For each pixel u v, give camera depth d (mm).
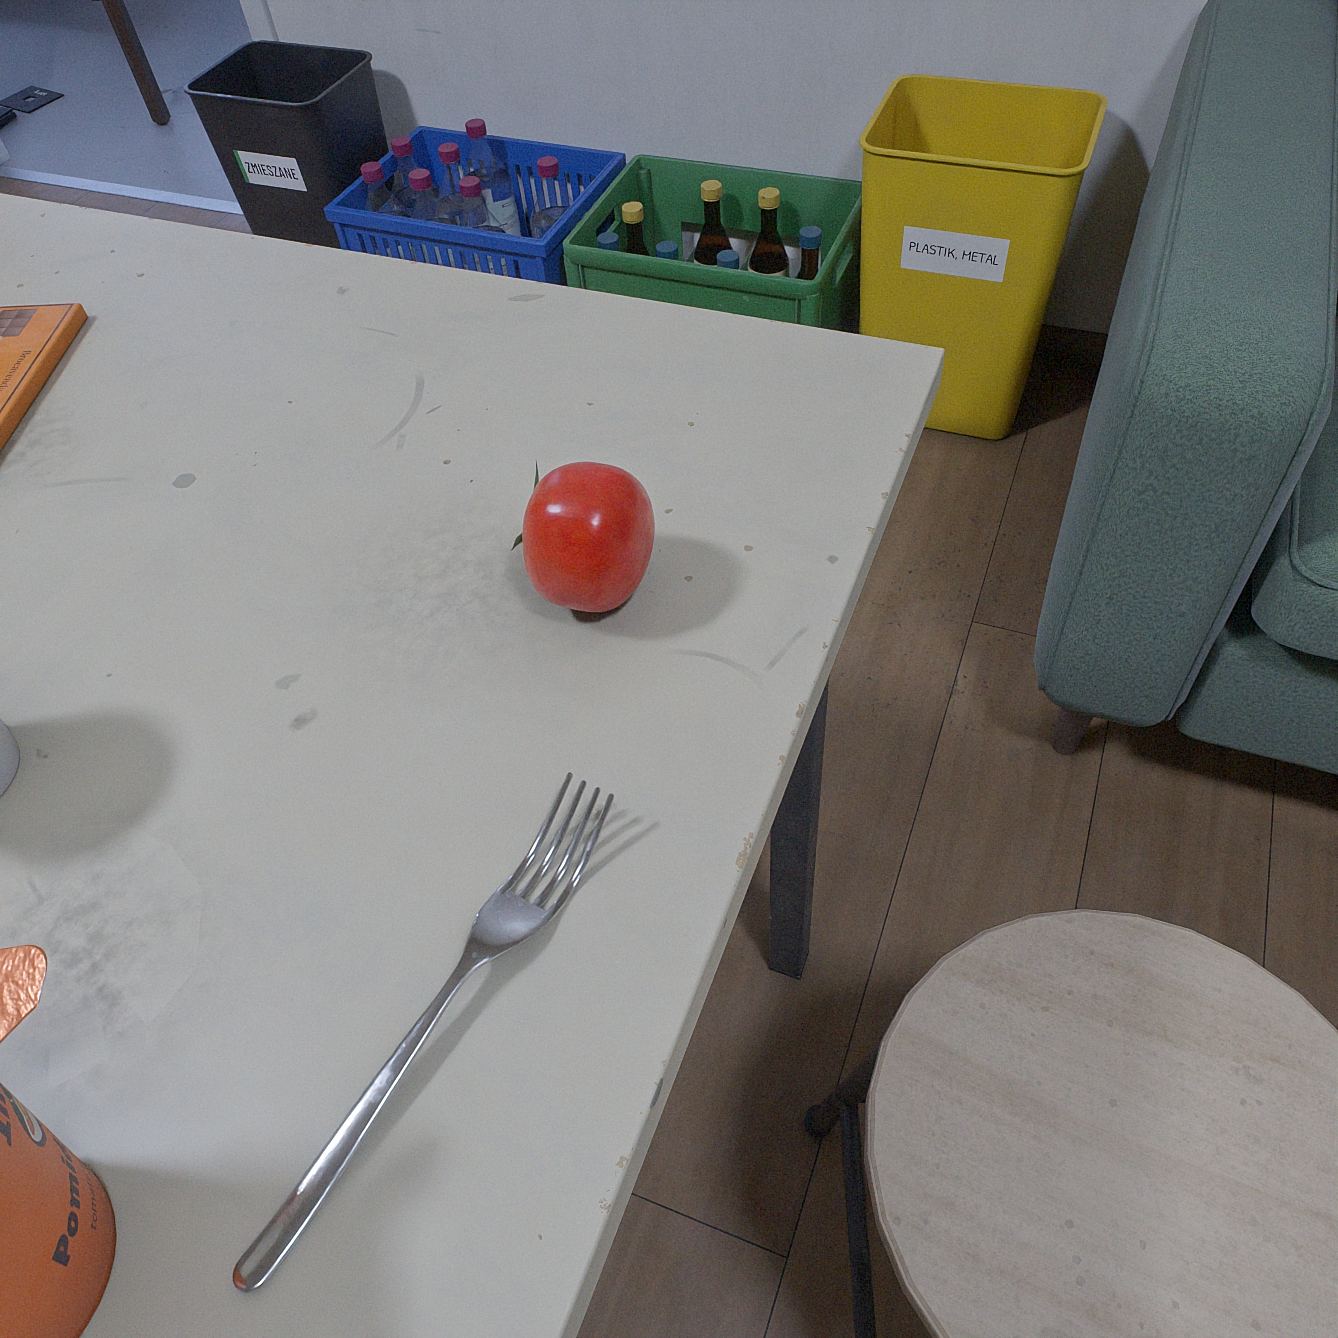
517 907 401
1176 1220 573
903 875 1217
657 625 491
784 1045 1104
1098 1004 649
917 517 1582
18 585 534
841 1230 993
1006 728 1335
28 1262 286
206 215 2303
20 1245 282
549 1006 380
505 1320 320
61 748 467
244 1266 330
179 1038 381
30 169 2496
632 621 493
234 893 417
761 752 443
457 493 557
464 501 553
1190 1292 552
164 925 410
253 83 1881
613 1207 340
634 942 393
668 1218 1009
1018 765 1300
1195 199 968
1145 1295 553
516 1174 345
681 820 425
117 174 2452
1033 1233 574
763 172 1717
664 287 1606
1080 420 1697
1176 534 930
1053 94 1468
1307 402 818
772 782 433
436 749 454
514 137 1869
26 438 610
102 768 459
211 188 2380
